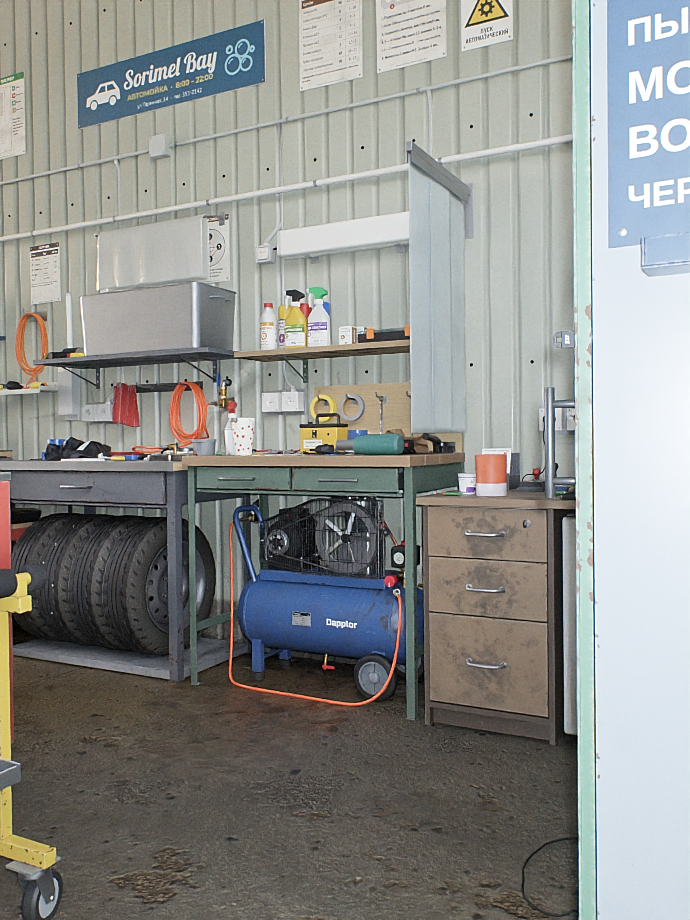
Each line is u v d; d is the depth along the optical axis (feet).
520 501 8.097
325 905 5.427
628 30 2.867
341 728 8.738
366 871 5.846
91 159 13.233
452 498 8.424
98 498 10.988
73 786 7.350
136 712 9.340
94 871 5.891
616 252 2.915
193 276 11.951
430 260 10.622
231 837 6.369
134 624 10.643
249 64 11.773
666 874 2.880
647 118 2.844
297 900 5.488
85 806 6.950
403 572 9.618
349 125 11.117
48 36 13.615
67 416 13.520
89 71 13.184
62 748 8.270
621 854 2.949
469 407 10.377
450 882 5.687
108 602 10.702
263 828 6.513
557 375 9.860
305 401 11.472
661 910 2.890
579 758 3.019
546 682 8.100
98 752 8.152
